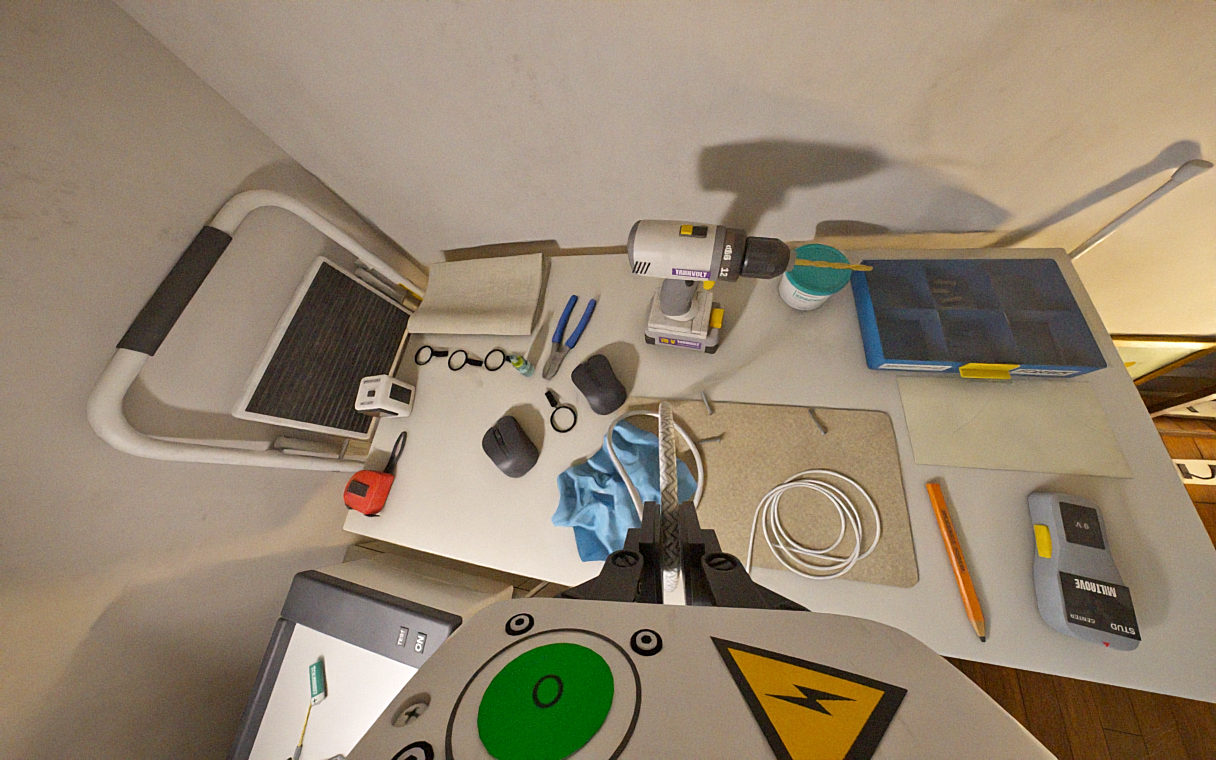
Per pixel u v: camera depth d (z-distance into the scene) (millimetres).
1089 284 574
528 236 677
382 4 333
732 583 81
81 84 332
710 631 57
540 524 475
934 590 352
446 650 56
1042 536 335
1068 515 329
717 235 331
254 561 511
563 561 449
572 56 363
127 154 367
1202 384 828
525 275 646
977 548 358
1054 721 721
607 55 358
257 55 391
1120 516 339
